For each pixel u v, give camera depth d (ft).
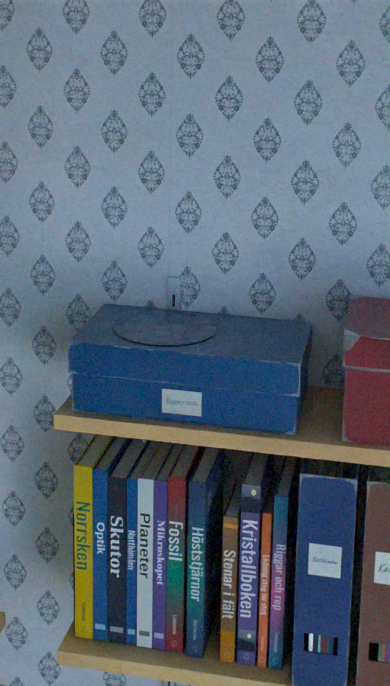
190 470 5.449
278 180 5.568
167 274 5.797
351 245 5.568
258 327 5.497
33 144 5.786
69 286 5.923
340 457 5.003
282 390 5.039
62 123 5.729
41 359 6.052
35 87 5.715
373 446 4.996
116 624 5.581
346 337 4.915
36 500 6.254
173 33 5.509
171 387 5.160
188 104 5.574
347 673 5.356
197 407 5.155
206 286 5.769
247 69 5.475
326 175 5.514
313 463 5.869
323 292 5.651
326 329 5.691
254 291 5.723
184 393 5.153
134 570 5.492
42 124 5.751
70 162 5.767
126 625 5.571
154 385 5.175
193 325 5.473
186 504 5.394
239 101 5.519
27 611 6.429
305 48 5.396
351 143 5.454
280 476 5.432
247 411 5.111
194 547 5.379
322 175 5.518
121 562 5.497
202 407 5.151
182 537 5.398
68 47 5.632
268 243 5.651
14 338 6.057
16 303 6.008
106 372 5.194
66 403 5.382
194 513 5.338
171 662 5.468
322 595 5.174
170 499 5.366
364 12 5.303
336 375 5.735
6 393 6.141
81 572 5.555
